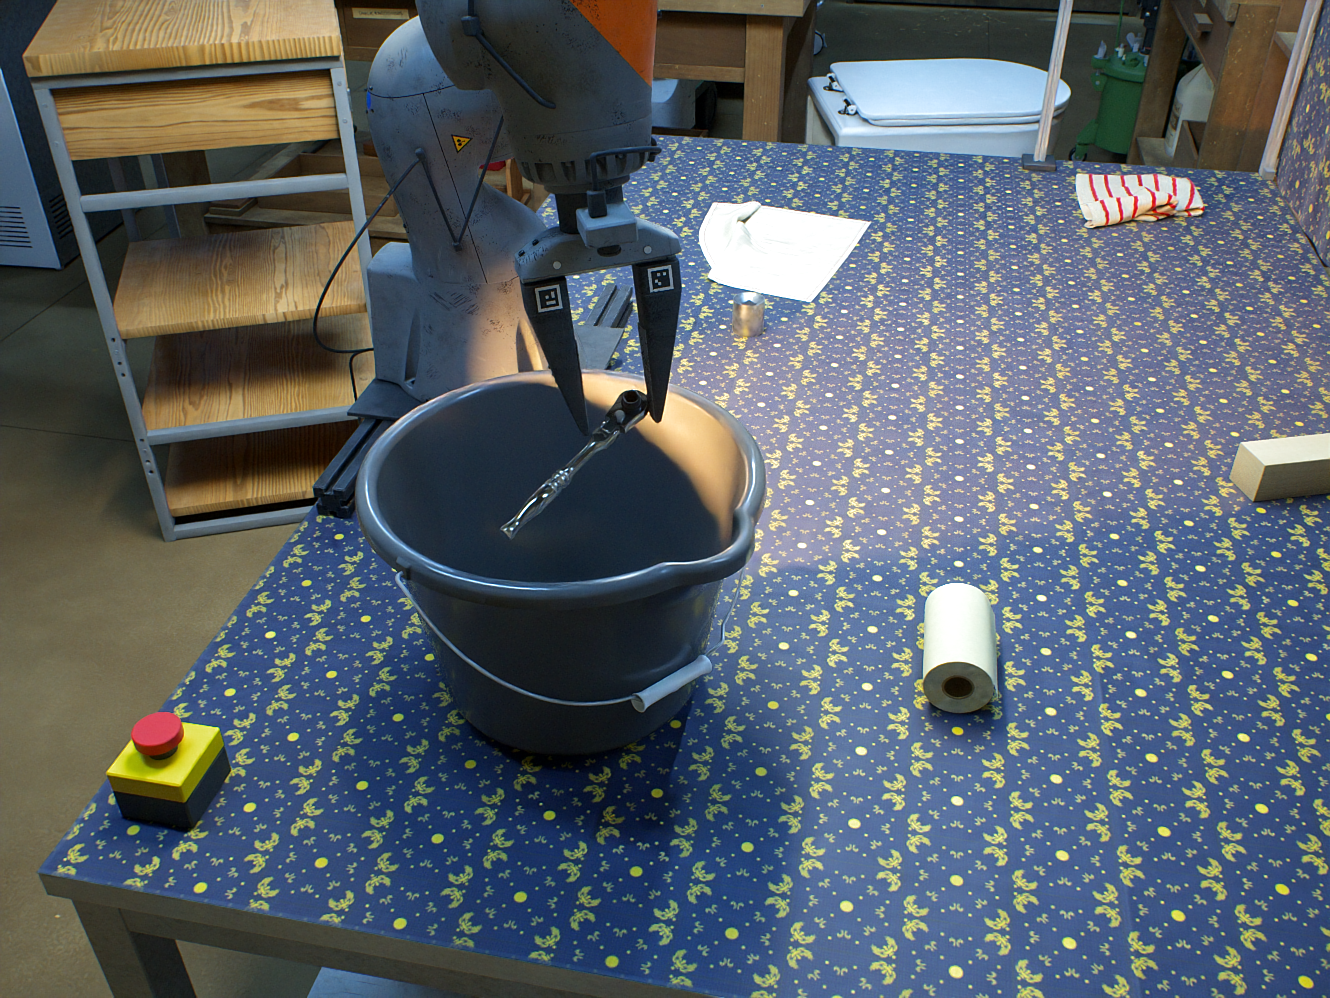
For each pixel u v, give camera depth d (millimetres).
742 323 1753
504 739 1076
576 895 974
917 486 1447
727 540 1092
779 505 1416
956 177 2290
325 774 1080
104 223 3841
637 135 845
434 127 1321
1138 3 4039
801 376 1667
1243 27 2820
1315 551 1339
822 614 1256
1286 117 2223
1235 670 1184
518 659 984
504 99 834
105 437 2882
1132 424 1560
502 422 1177
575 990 933
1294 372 1670
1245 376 1661
